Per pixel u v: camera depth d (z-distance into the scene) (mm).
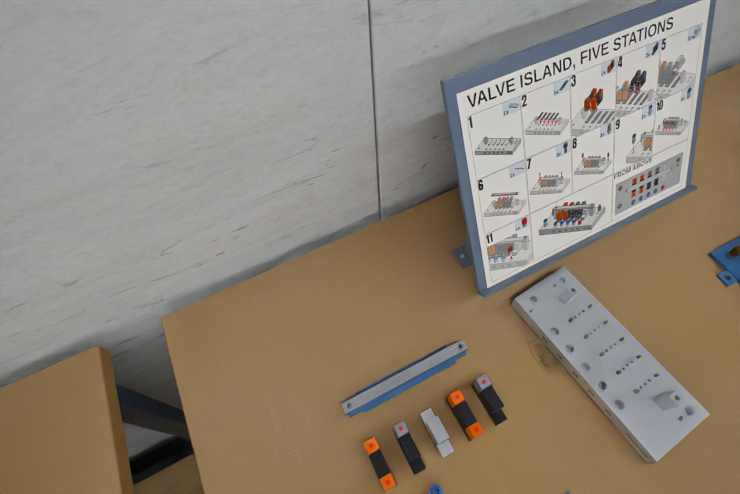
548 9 612
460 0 528
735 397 614
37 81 382
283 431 605
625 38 557
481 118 521
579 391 623
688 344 655
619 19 542
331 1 452
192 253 661
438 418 577
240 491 567
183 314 703
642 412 583
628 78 587
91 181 484
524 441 590
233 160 556
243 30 432
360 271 736
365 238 771
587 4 642
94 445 602
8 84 373
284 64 483
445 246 758
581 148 606
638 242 753
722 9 836
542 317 658
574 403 615
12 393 642
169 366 910
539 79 531
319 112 562
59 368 661
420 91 619
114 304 668
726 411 604
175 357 665
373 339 672
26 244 508
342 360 656
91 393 639
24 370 691
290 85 509
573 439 590
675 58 606
